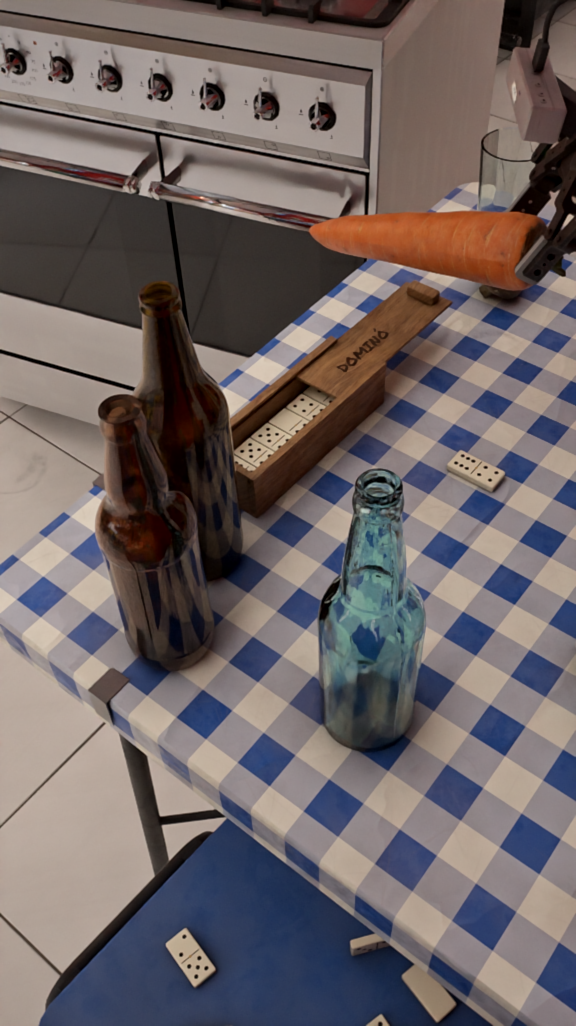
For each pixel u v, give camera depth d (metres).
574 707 0.704
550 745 0.685
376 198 1.232
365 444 0.889
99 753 1.501
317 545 0.812
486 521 0.823
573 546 0.802
